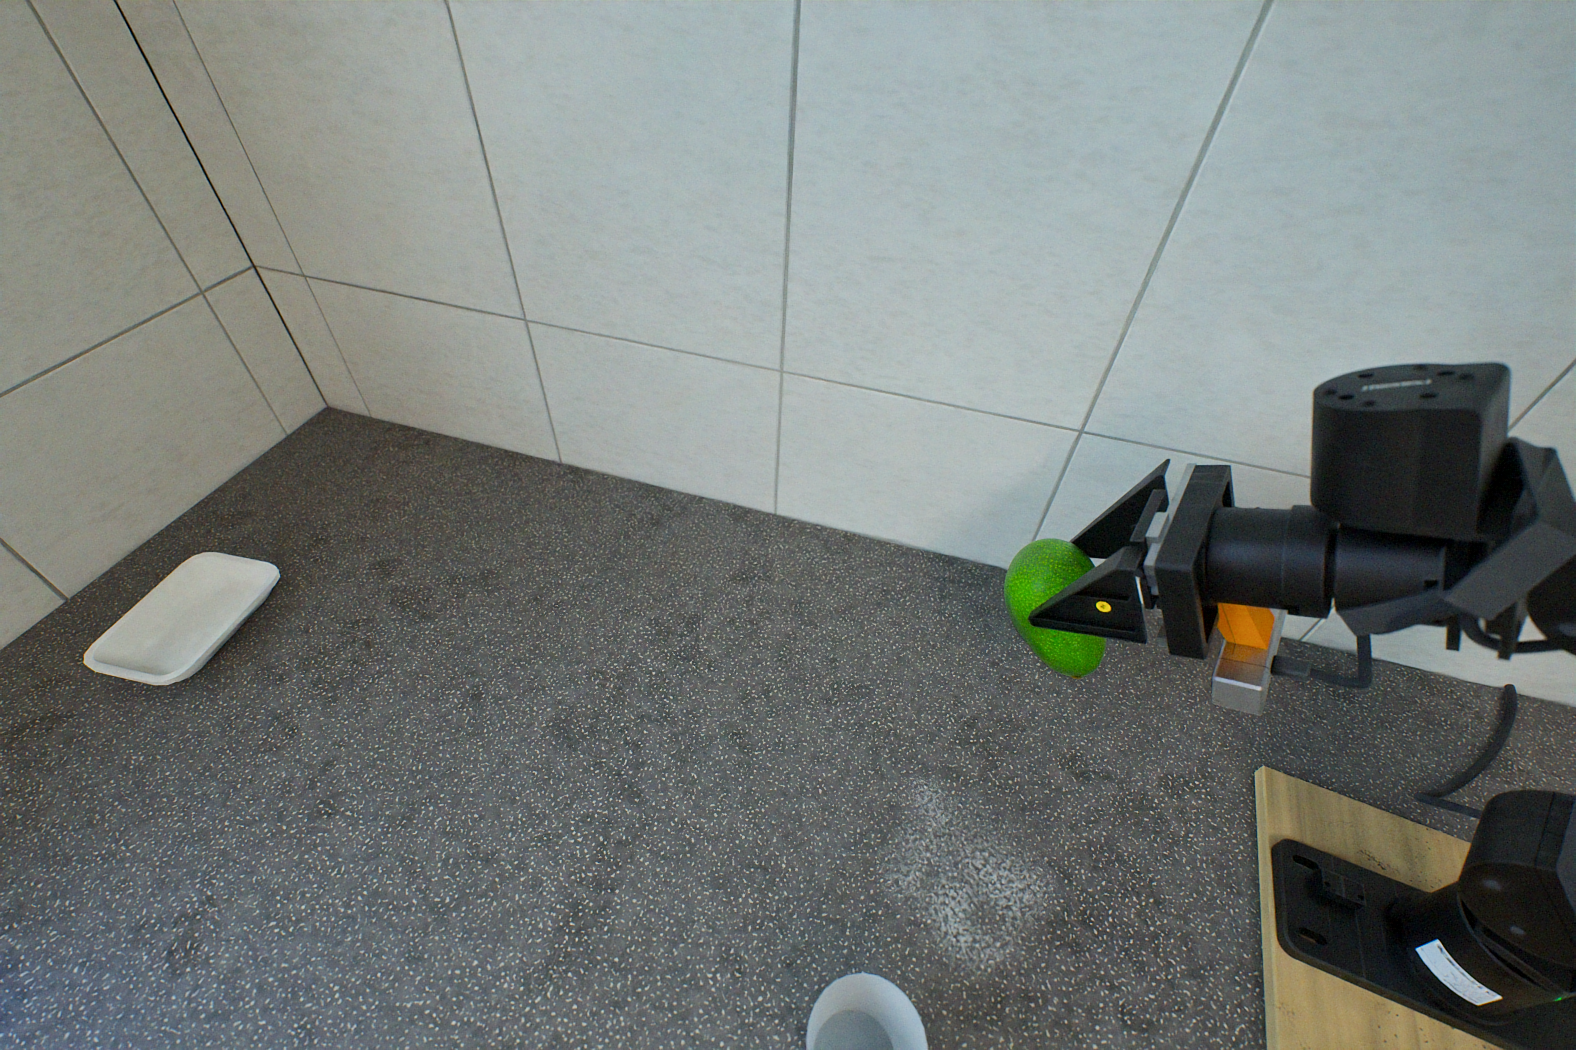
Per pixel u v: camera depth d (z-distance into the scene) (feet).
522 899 1.470
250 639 1.907
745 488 2.309
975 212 1.510
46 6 1.660
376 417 2.645
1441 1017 1.322
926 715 1.812
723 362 1.988
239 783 1.625
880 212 1.570
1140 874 1.549
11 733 1.692
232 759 1.665
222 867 1.495
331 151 1.896
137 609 1.870
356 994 1.342
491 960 1.390
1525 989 1.208
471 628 1.958
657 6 1.424
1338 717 1.850
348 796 1.612
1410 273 1.348
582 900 1.473
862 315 1.755
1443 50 1.129
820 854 1.556
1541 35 1.086
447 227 1.952
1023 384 1.752
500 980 1.366
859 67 1.390
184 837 1.535
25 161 1.689
